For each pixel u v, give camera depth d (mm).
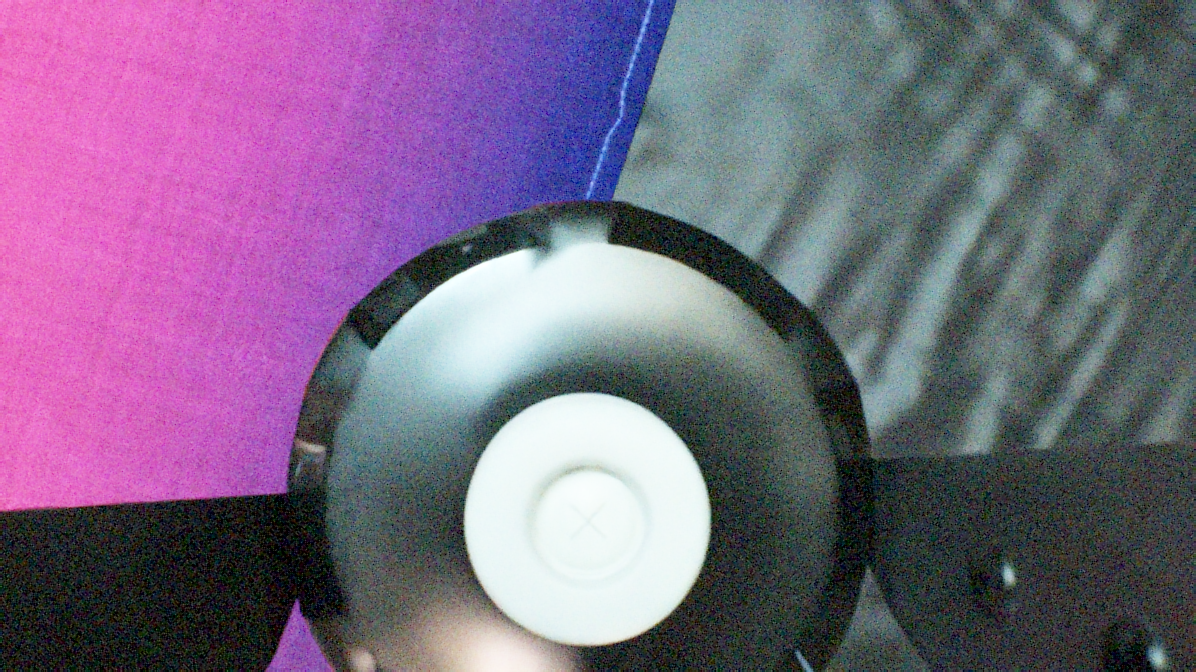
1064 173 299
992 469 88
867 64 301
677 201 299
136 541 85
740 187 300
